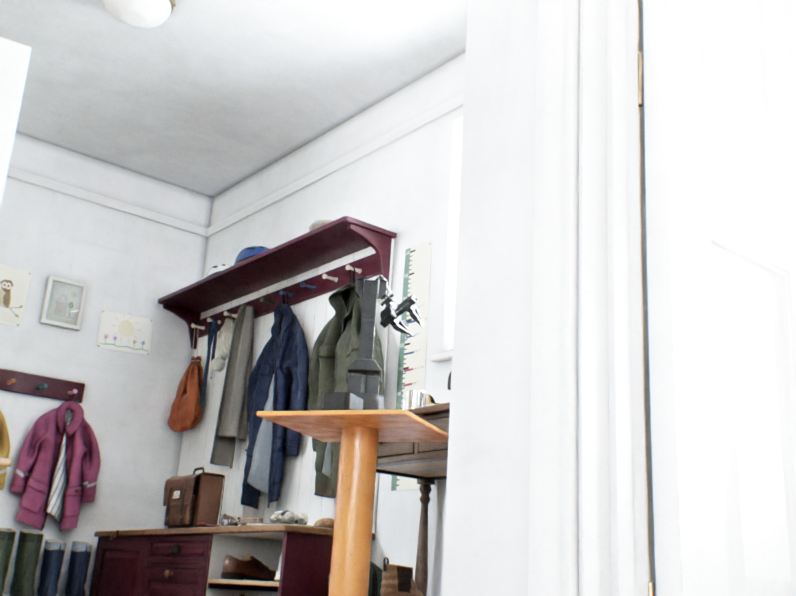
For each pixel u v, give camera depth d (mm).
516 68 1513
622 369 1290
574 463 1216
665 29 1477
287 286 4628
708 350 1379
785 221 1622
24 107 4669
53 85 4441
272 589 3951
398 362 3799
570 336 1267
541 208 1360
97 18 3891
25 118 4780
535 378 1289
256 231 5058
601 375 1278
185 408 4949
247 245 5101
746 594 1341
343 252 4237
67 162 5079
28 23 3961
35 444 4626
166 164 5192
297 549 3436
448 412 2860
